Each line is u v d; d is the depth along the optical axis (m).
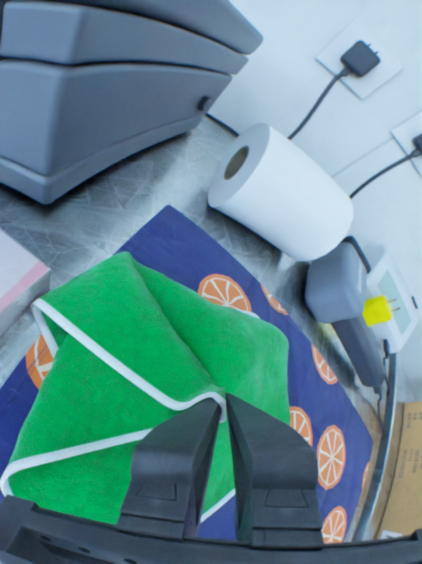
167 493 0.071
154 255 0.161
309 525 0.051
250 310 0.186
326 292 0.184
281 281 0.207
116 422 0.134
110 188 0.155
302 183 0.117
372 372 0.213
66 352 0.128
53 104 0.060
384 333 0.274
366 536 0.255
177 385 0.140
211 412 0.104
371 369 0.211
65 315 0.126
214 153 0.203
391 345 0.278
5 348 0.128
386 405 0.322
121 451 0.141
